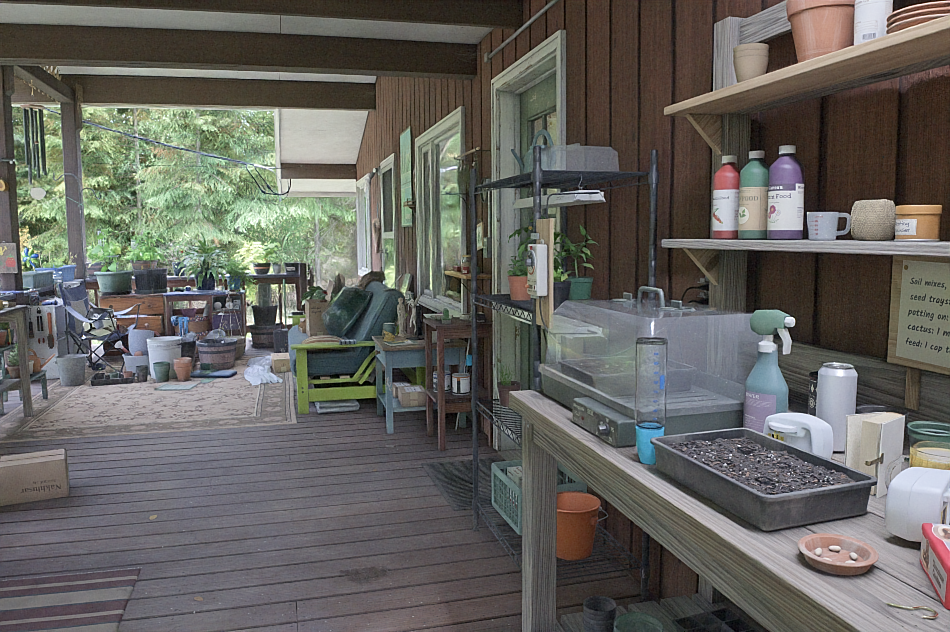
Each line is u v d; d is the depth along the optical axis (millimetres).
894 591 771
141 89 8214
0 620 2287
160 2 3102
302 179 11866
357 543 2932
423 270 6360
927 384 1306
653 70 2327
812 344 1627
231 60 4010
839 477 1011
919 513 858
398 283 7654
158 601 2449
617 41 2567
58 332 6662
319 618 2351
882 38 1148
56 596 2456
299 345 4998
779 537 921
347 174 11385
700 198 2100
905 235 1180
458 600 2471
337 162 11278
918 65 1260
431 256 5915
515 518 2738
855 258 1527
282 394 5698
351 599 2472
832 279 1597
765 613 900
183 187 19110
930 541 795
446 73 4332
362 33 4093
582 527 2443
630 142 2507
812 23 1339
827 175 1597
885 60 1228
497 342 4112
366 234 10717
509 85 3794
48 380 6335
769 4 1757
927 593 766
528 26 3463
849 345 1554
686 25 2127
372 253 9810
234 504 3365
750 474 1037
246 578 2625
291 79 8594
